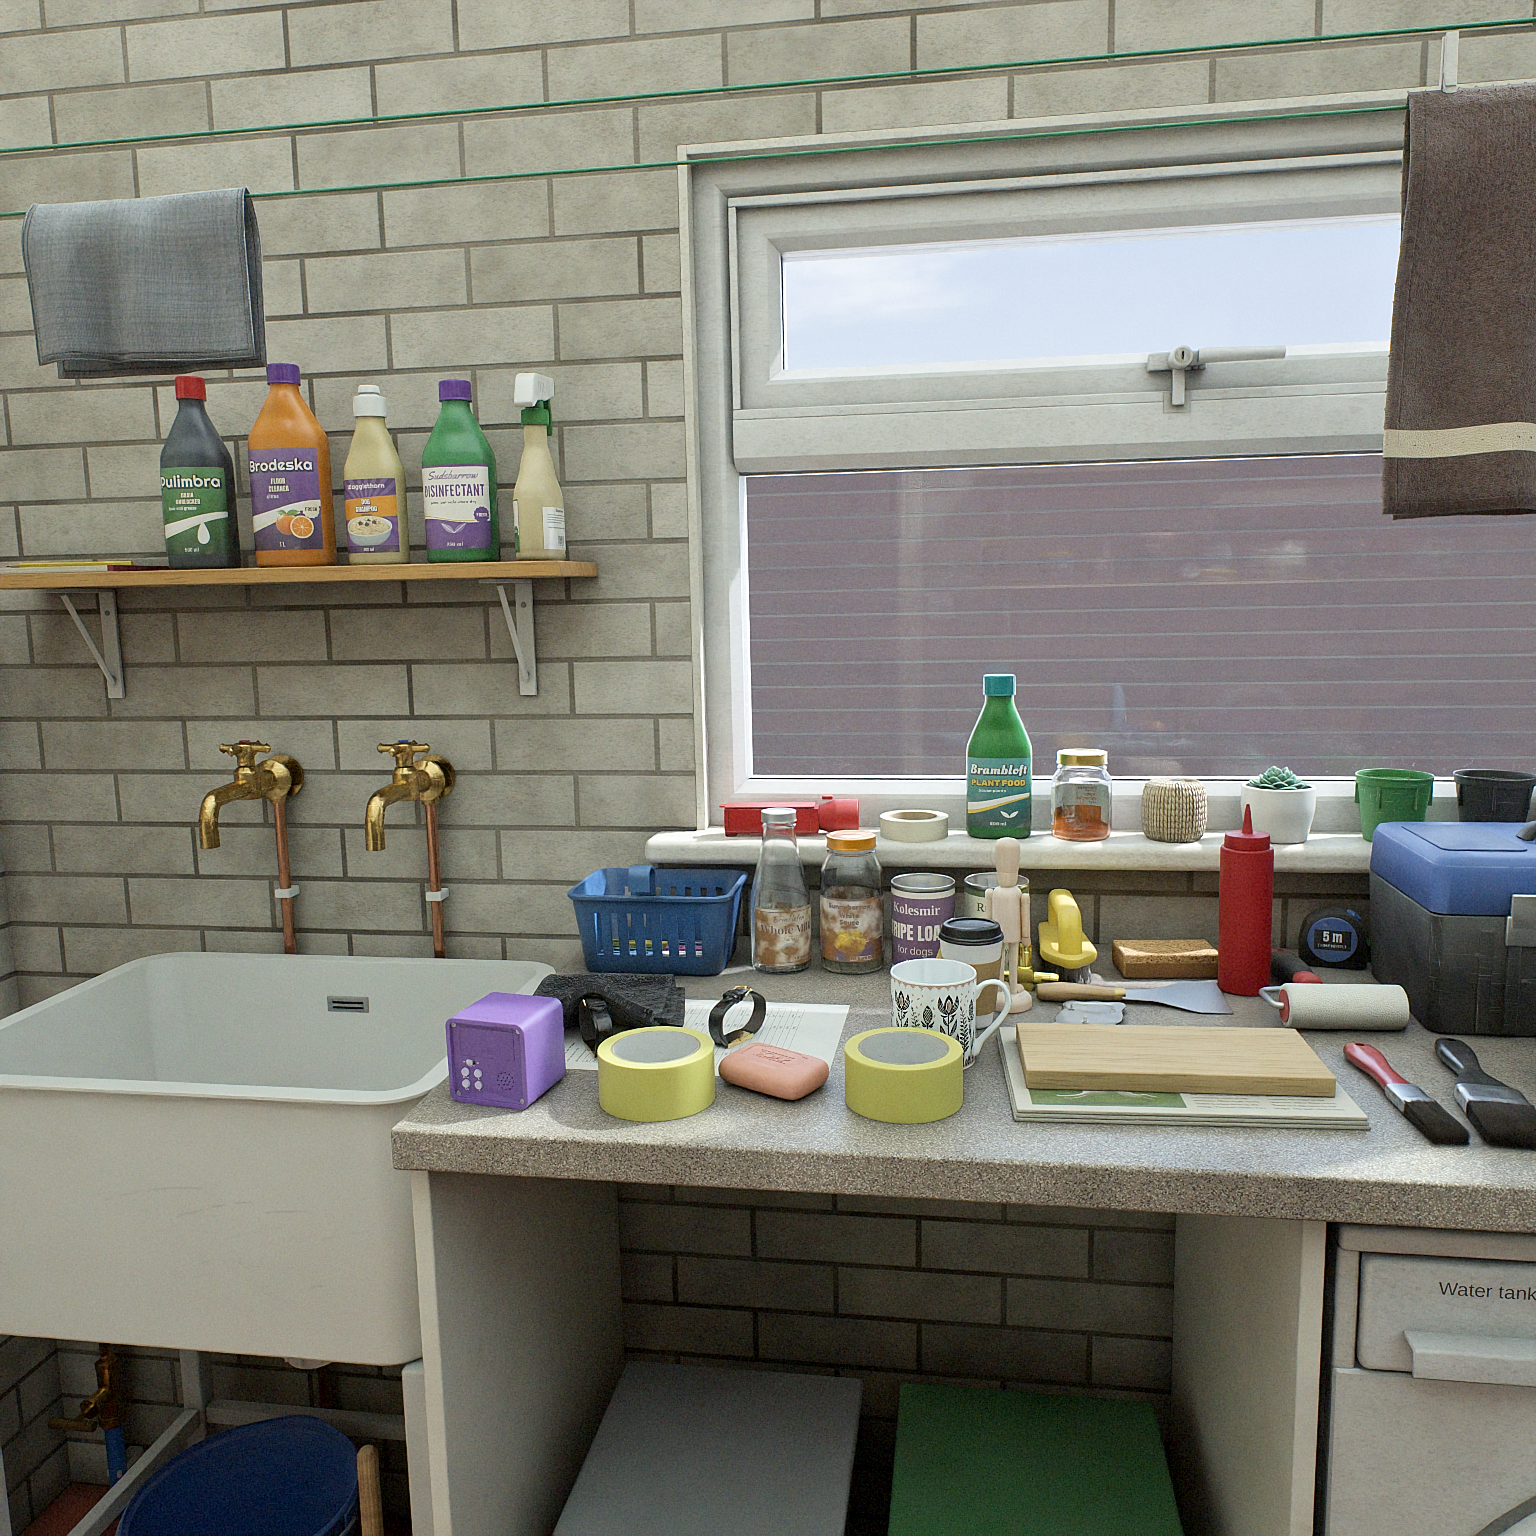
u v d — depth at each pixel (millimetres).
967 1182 989
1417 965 1258
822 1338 1703
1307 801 1452
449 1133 1055
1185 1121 1036
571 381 1570
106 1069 1590
